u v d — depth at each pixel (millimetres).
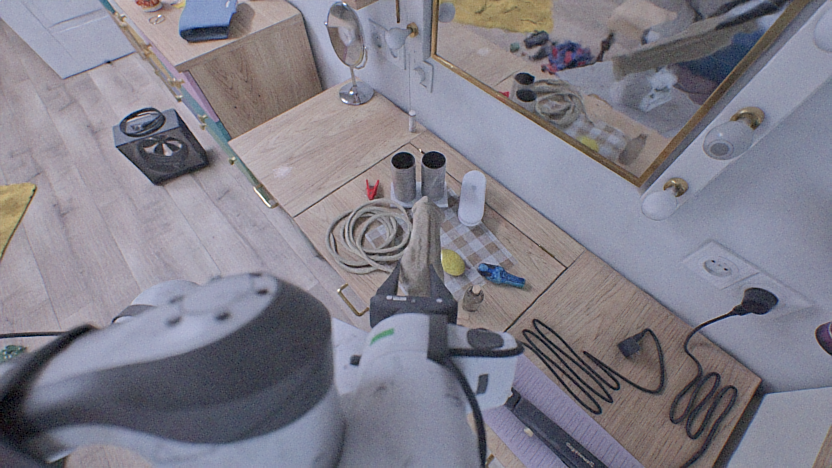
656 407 647
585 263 802
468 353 248
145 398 136
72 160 2031
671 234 645
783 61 386
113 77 2437
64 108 2272
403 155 819
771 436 588
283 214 1810
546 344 703
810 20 356
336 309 1538
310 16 1210
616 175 659
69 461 1262
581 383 669
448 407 210
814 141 427
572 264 801
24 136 2140
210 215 1814
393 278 407
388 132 1037
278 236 1740
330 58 1283
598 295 761
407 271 450
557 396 654
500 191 915
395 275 416
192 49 1102
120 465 1252
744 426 654
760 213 516
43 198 1889
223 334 149
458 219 869
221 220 1796
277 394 150
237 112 1290
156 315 165
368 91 1122
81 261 1684
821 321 542
